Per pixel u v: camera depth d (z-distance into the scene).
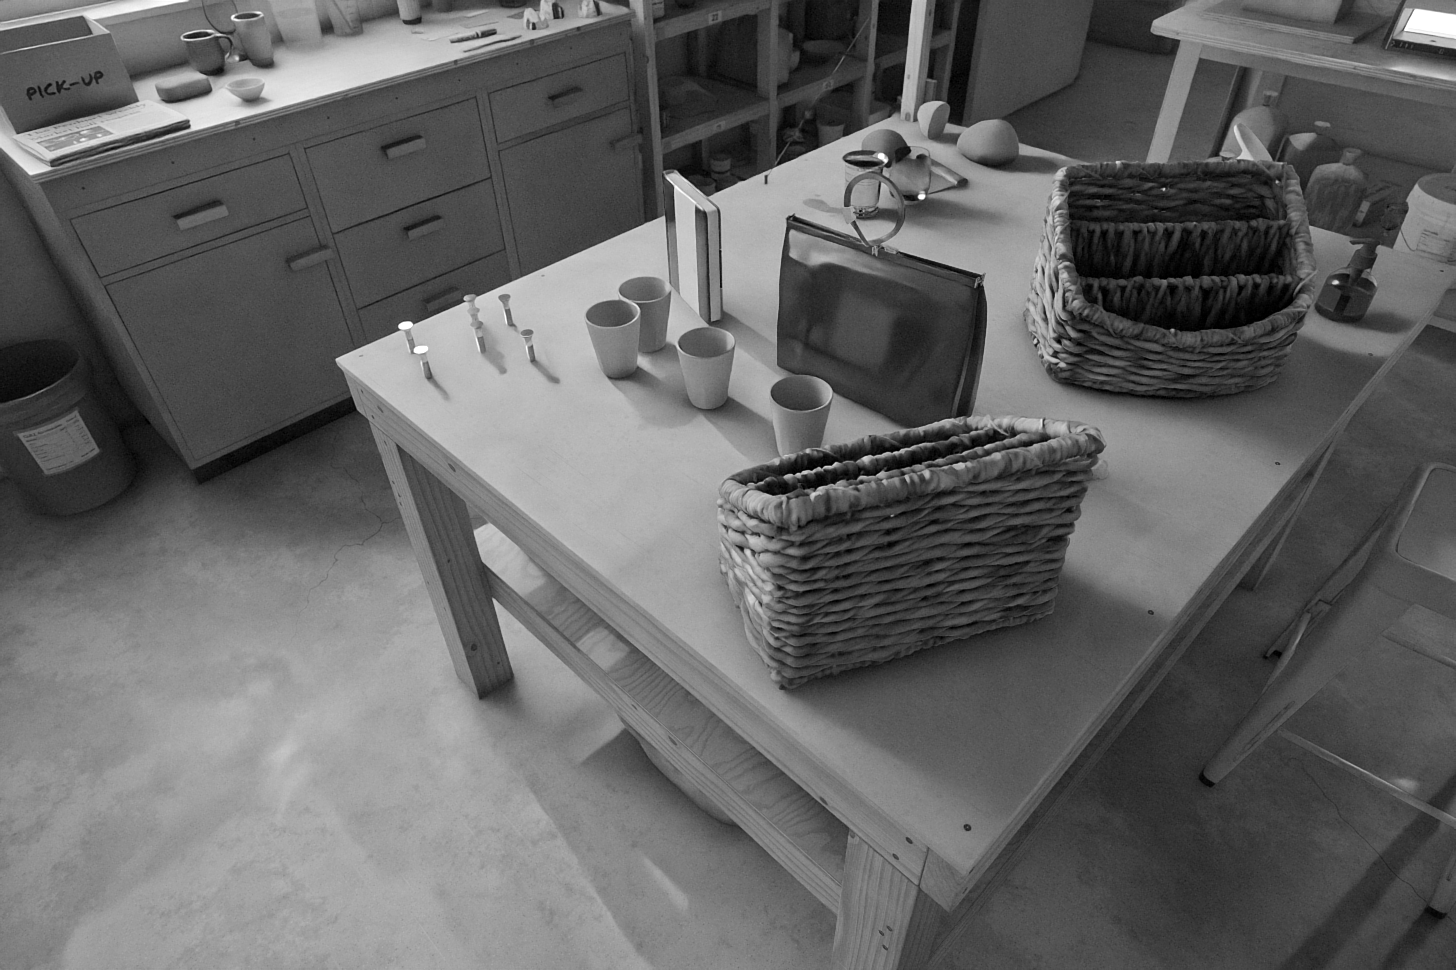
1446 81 2.131
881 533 0.846
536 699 1.927
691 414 1.337
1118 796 1.727
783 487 0.984
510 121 2.570
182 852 1.690
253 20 2.268
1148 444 1.258
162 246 2.087
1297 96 4.067
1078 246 1.332
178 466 2.549
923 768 0.892
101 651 2.056
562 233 2.880
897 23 3.894
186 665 2.019
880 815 0.891
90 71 2.036
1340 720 1.839
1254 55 2.554
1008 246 1.707
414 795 1.766
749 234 1.772
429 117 2.396
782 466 1.058
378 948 1.551
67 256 2.103
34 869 1.673
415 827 1.716
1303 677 1.516
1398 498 1.493
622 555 1.122
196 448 2.361
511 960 1.531
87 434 2.333
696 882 1.623
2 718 1.926
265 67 2.333
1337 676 1.919
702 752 1.421
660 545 1.133
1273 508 1.260
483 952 1.542
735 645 1.012
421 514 1.581
